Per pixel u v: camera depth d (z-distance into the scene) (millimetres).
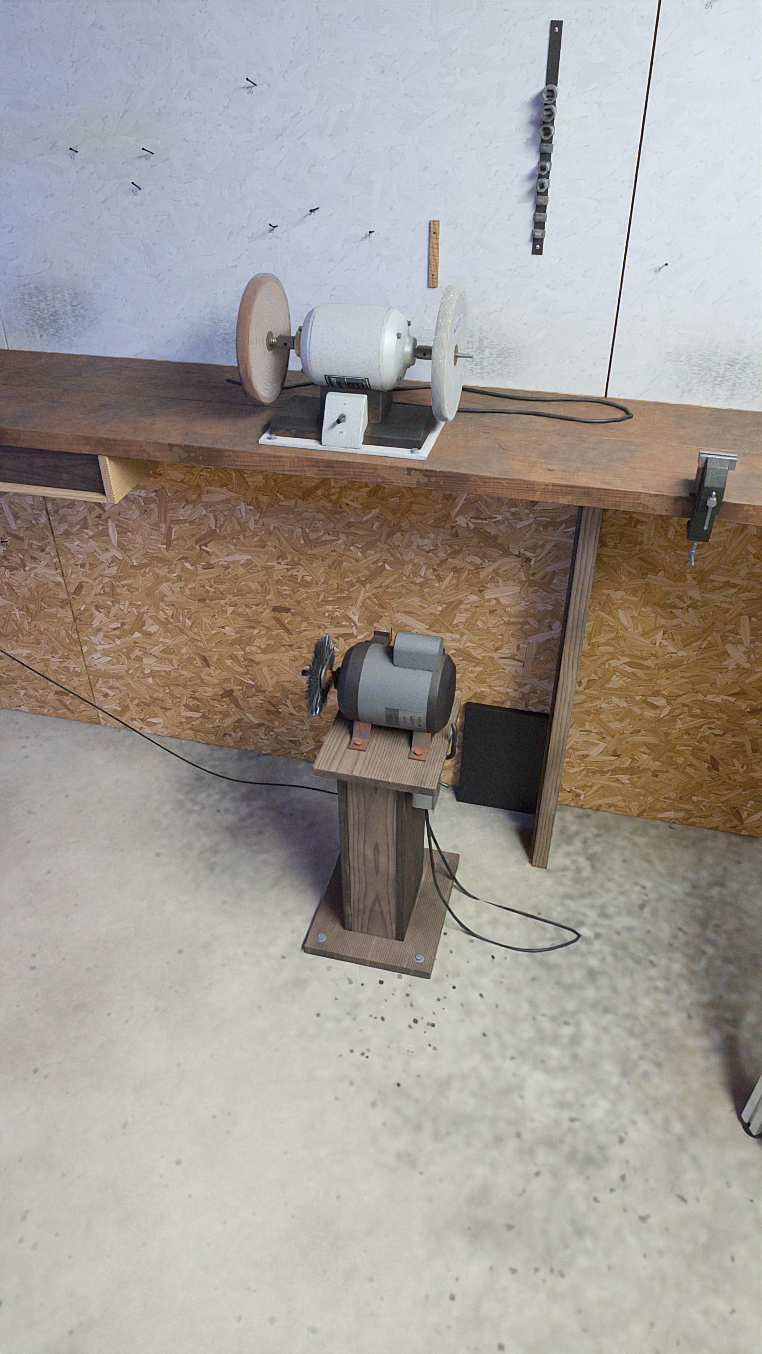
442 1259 1452
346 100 1454
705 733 2027
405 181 1506
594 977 1872
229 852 2146
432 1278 1430
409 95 1428
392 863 1770
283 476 1901
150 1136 1613
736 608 1825
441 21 1357
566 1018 1798
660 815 2203
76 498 1599
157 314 1754
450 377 1393
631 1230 1484
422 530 1897
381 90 1433
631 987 1852
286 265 1638
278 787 2318
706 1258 1448
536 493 1378
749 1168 1561
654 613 1879
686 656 1921
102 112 1554
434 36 1371
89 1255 1456
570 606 1669
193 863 2119
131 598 2204
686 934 1954
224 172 1566
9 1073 1706
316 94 1459
